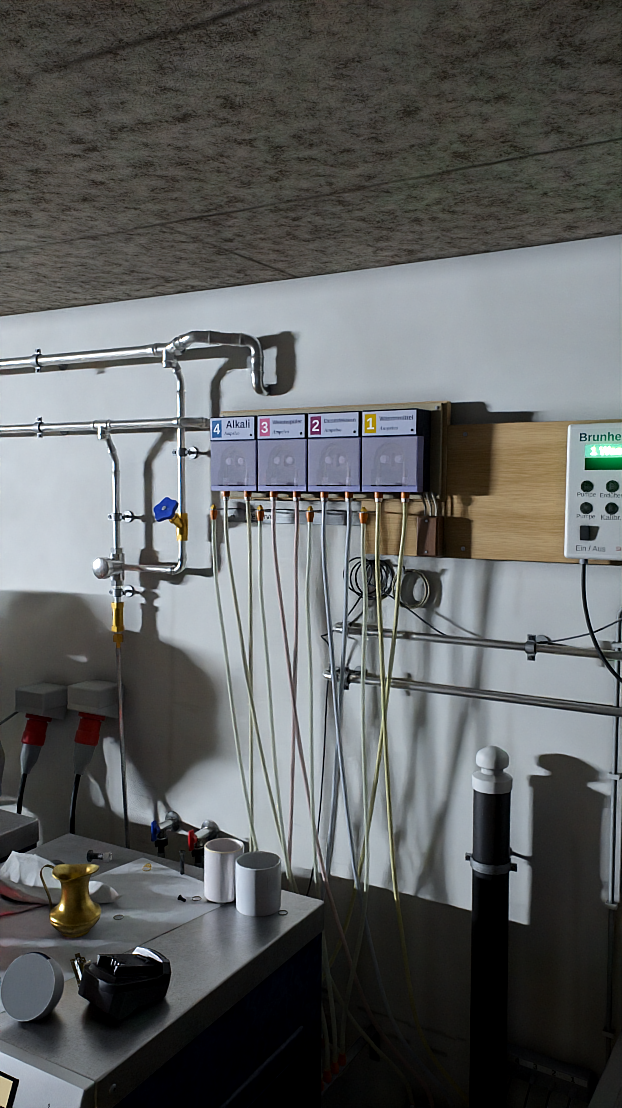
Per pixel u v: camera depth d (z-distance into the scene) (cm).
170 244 183.5
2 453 265.8
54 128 124.9
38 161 137.5
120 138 128.2
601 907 185.9
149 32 98.6
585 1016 189.2
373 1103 216.6
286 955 173.0
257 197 153.5
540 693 189.2
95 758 255.2
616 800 181.7
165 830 237.8
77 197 154.3
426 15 94.8
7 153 134.4
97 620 251.3
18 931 172.3
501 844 185.5
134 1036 139.9
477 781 185.8
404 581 203.2
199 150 132.4
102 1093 130.9
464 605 196.4
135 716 246.6
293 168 139.6
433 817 203.6
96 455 247.3
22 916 178.3
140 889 189.9
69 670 258.0
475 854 187.8
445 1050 206.0
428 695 202.1
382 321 201.7
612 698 181.9
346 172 141.3
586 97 114.6
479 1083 190.1
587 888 187.1
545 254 182.7
